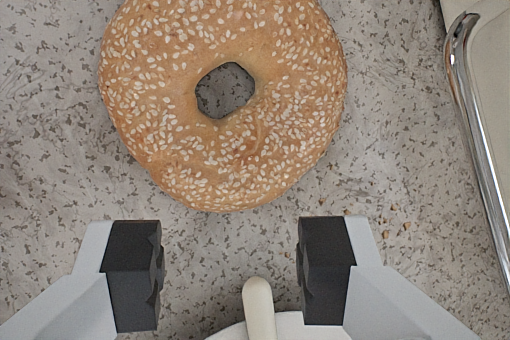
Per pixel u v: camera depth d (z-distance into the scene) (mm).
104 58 170
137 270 103
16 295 189
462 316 256
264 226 216
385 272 103
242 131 184
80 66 185
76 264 104
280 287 223
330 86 187
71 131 187
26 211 186
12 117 180
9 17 176
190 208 205
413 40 226
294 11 179
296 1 179
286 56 181
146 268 104
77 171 189
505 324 265
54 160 186
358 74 220
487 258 256
